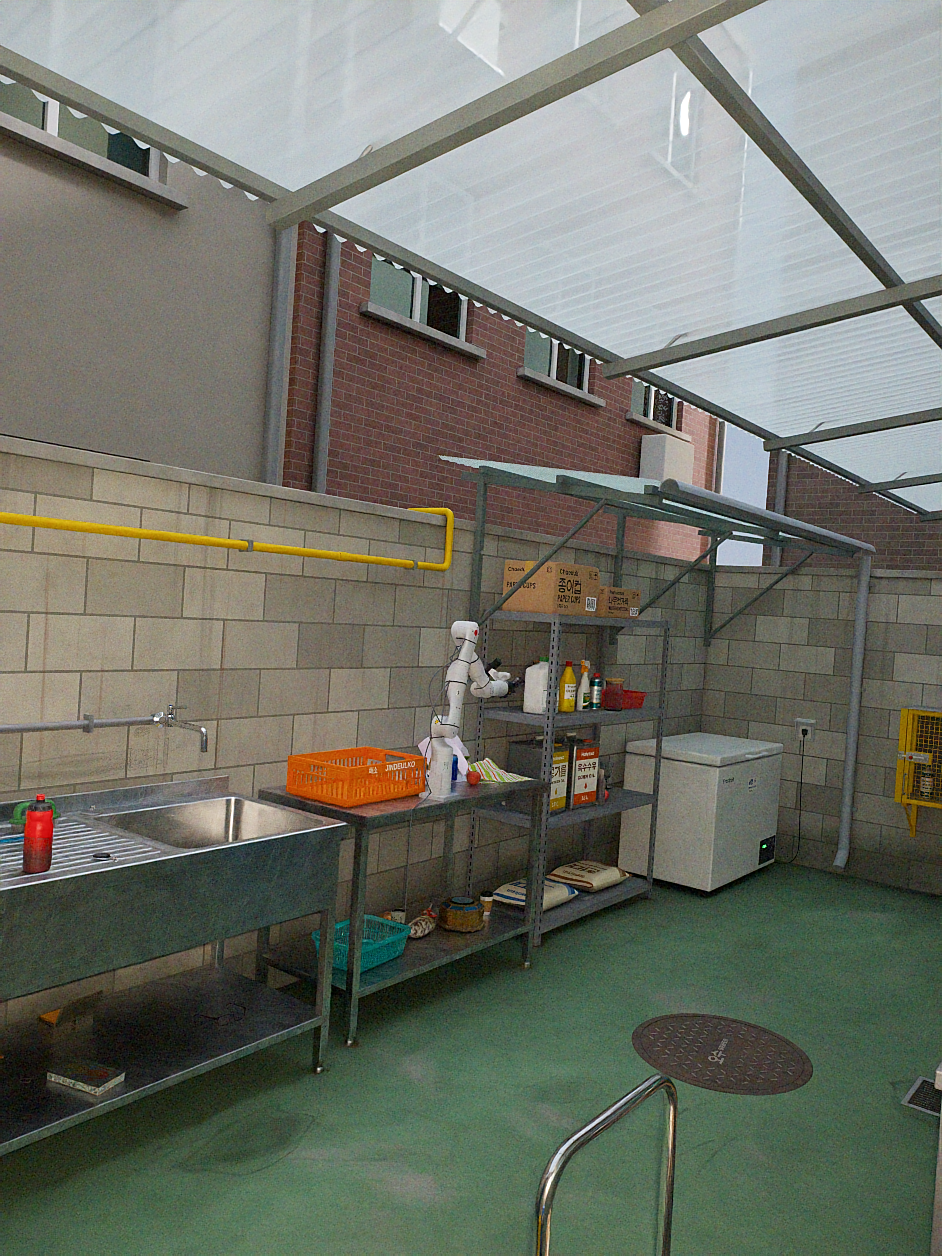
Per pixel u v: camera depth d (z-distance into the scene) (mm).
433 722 4083
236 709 3940
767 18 1584
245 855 3119
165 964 3748
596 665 6201
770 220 2277
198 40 1598
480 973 4540
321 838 3383
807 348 3208
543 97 1636
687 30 1481
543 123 1853
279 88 1714
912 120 1890
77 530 3291
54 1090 2848
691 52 1598
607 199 2152
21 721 3233
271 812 3679
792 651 7100
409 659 4763
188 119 1788
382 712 4633
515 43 1633
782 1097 3534
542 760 4946
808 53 1677
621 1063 3719
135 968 3643
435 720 4083
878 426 3975
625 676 6514
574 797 5288
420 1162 2971
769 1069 3745
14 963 2538
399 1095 3366
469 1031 3911
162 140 1797
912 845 6566
